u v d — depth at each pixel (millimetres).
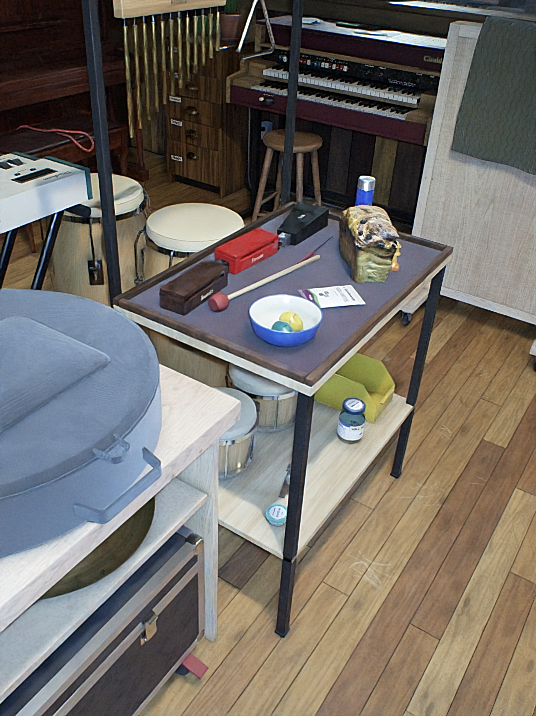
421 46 3070
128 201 2086
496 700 1594
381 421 1961
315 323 1368
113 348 1125
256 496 1691
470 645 1710
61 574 945
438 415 2480
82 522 957
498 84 2412
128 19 4423
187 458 1137
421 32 3451
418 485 2174
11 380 1004
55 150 3290
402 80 3207
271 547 1561
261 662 1645
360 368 2054
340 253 1724
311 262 1666
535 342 2678
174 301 1423
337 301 1486
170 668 1488
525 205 2600
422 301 2956
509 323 3060
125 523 1312
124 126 3651
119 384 1044
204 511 1435
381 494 2133
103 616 1235
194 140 4047
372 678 1624
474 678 1637
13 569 905
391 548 1956
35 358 1054
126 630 1252
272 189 4331
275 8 3777
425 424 2433
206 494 1401
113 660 1247
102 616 1234
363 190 1727
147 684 1415
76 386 1034
